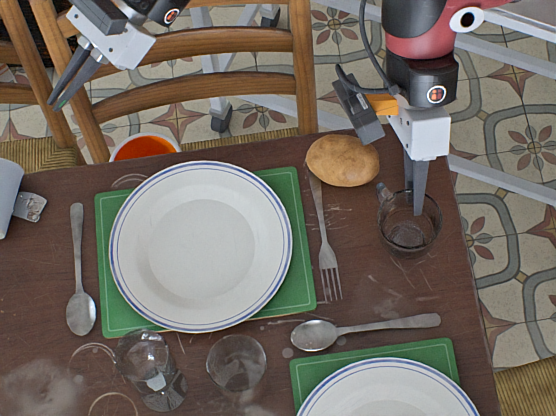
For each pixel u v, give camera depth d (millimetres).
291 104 2120
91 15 1247
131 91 1669
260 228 1384
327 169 1377
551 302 2123
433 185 1416
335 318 1344
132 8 1305
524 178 2244
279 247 1364
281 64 2400
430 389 1274
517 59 2137
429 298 1348
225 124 2315
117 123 2358
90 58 1341
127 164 1456
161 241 1392
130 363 1334
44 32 1483
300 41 1577
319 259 1376
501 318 2115
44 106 1723
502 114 2314
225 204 1409
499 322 2111
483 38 2401
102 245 1399
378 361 1289
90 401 1315
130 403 1311
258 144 1457
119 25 1244
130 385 1321
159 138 1680
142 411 1306
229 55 2179
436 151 1235
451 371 1300
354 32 2426
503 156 2269
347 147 1374
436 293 1351
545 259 2163
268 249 1367
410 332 1331
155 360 1334
